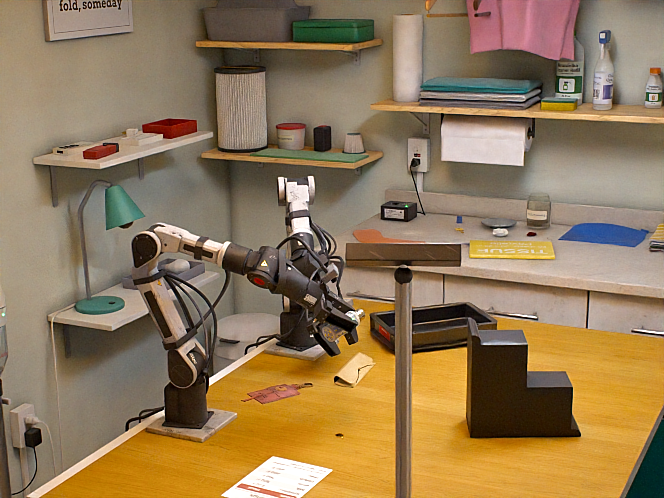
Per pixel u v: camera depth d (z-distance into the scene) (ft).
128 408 12.257
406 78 11.793
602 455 7.329
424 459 7.316
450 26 12.009
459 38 11.998
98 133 11.298
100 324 10.567
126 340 12.096
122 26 11.384
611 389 8.426
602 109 11.064
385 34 12.362
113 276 11.768
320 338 8.693
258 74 12.659
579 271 10.149
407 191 12.591
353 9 12.458
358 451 7.451
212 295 13.644
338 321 7.523
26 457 10.722
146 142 11.080
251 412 8.119
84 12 10.816
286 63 12.995
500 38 10.864
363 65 12.570
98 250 11.489
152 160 12.205
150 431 7.798
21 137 10.270
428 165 12.479
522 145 11.380
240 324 13.144
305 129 13.097
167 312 7.671
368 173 12.874
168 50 12.275
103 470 7.240
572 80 11.252
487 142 11.538
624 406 8.108
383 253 5.297
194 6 12.656
